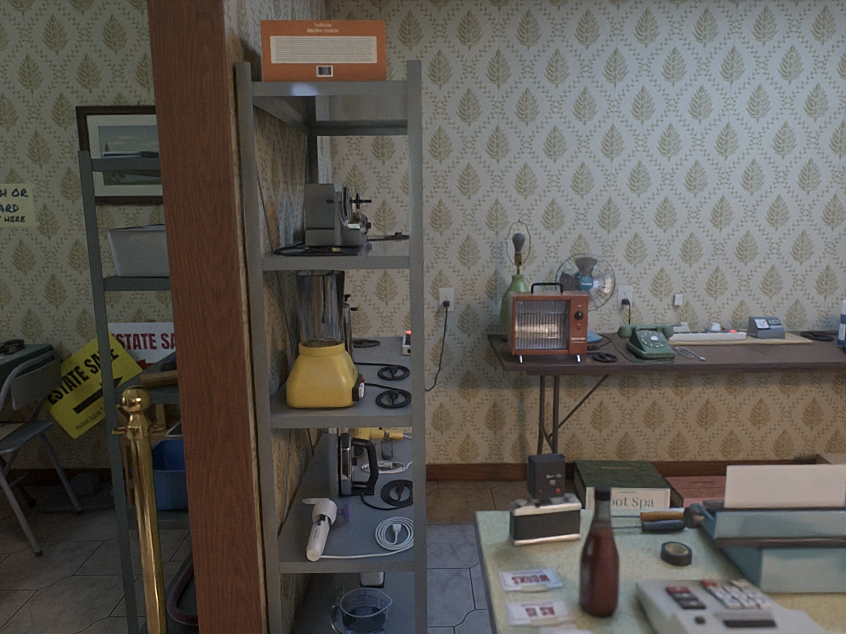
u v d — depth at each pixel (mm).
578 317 2516
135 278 1772
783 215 3032
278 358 1812
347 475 1932
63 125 2946
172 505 1913
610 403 3198
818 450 3247
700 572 1146
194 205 1342
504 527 1311
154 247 1767
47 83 2913
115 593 2352
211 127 1314
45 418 3203
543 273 3078
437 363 3158
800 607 1046
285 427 1536
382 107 1779
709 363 2523
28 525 2591
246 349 1479
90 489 3062
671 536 1269
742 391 3189
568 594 1087
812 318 3123
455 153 2975
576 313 2523
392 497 1943
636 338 2678
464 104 2935
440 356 2943
